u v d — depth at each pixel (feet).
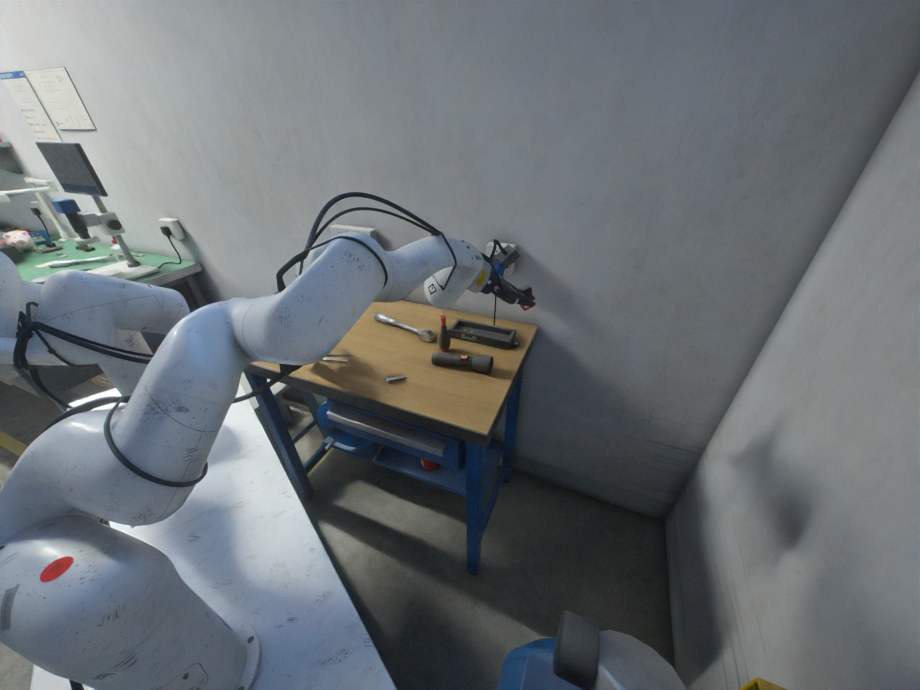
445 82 2.952
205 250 5.385
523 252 3.464
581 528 4.570
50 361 1.648
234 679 1.476
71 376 4.652
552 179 3.025
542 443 4.762
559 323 3.719
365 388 2.949
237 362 1.323
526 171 3.071
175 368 1.131
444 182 3.402
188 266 5.453
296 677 1.543
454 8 2.670
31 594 0.928
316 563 1.938
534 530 4.553
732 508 2.994
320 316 1.253
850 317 2.119
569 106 2.713
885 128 2.165
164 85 4.072
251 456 2.556
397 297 1.872
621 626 3.689
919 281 1.715
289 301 1.191
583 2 2.385
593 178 2.904
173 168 4.724
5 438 5.944
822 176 2.381
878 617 1.554
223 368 1.235
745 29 2.173
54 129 5.236
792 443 2.398
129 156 4.935
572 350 3.830
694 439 3.825
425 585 4.027
